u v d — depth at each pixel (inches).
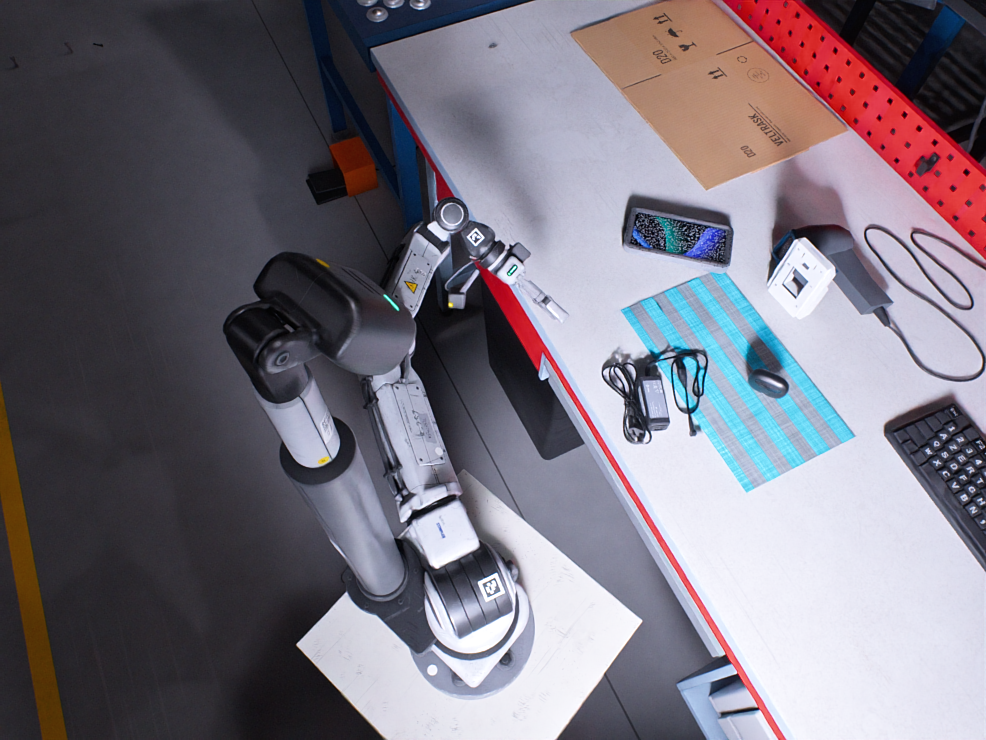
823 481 40.13
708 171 51.12
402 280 34.57
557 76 55.93
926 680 35.22
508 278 38.51
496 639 29.85
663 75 55.97
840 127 53.66
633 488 40.73
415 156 70.14
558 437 71.48
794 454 40.83
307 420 16.12
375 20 59.22
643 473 40.07
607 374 43.10
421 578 32.09
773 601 36.86
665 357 43.73
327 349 14.09
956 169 47.34
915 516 39.29
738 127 53.38
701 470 40.26
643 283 46.46
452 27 58.47
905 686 35.06
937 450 40.65
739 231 48.80
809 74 55.44
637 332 44.56
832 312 45.75
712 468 40.33
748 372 43.38
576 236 48.21
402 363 31.33
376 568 27.13
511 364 72.20
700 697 52.39
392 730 35.82
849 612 36.70
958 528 38.50
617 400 42.26
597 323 44.86
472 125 53.06
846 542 38.47
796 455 40.81
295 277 14.40
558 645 37.98
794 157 52.35
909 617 36.66
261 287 14.69
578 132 53.00
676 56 57.11
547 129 53.07
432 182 66.26
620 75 55.84
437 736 35.75
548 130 53.02
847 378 43.41
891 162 51.73
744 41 58.24
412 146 68.87
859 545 38.41
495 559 27.47
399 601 31.52
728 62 56.92
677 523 38.73
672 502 39.30
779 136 53.03
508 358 72.32
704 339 44.44
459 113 53.64
